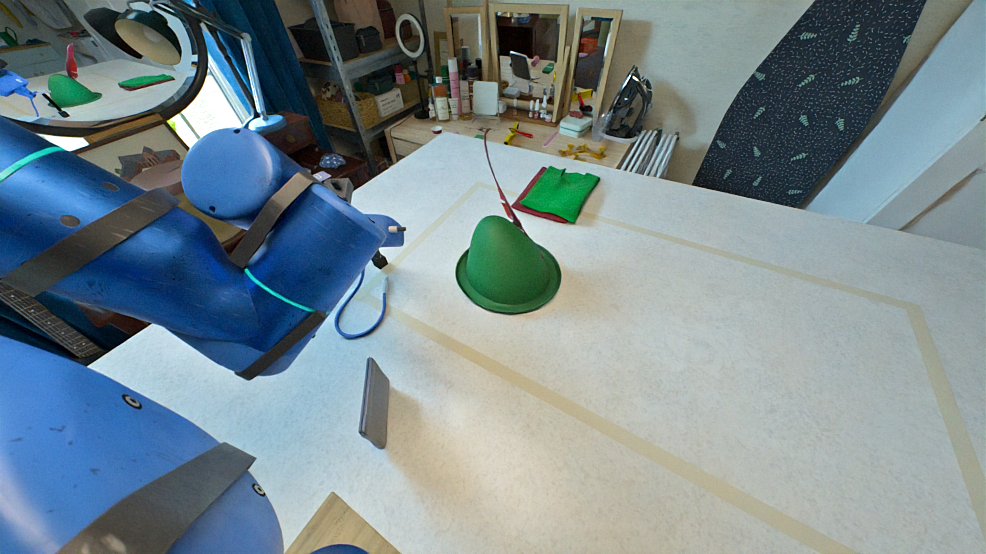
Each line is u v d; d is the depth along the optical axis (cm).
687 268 68.8
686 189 89.4
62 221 21.2
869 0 92.6
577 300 64.1
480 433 47.7
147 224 24.2
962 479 41.2
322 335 61.1
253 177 29.6
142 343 61.8
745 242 73.5
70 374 11.2
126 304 24.6
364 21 155.8
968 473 41.6
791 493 41.0
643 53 134.5
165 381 56.0
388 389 51.0
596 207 85.5
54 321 99.2
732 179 135.6
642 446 45.5
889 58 96.7
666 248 73.3
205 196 29.5
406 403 51.3
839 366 52.3
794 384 50.6
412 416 49.9
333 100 167.6
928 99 88.7
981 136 71.9
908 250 69.4
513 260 60.6
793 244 72.3
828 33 99.9
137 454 10.6
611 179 94.8
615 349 56.3
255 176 29.6
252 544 11.5
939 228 86.0
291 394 53.3
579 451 45.4
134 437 11.2
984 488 40.4
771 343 55.7
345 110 159.8
